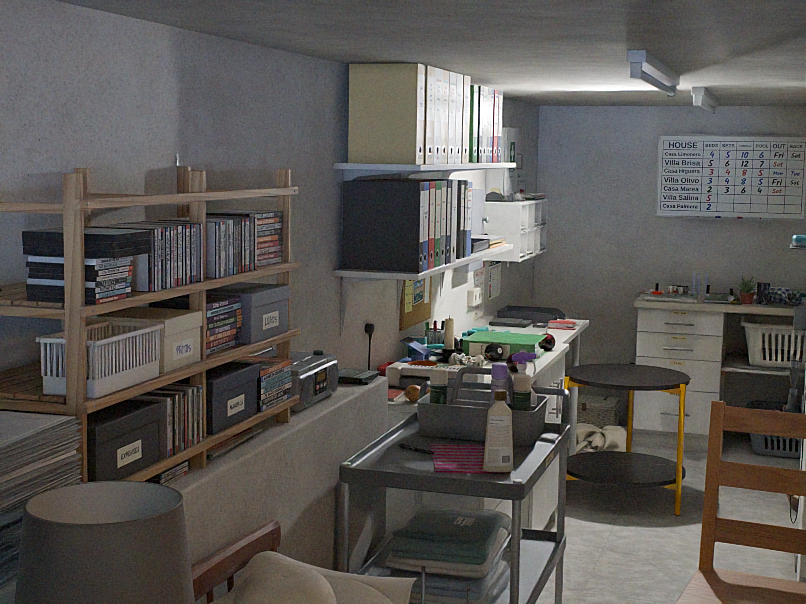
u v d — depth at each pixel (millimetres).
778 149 7339
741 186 7426
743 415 3775
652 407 7155
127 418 2316
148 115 2989
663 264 7634
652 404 7153
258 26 3039
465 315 6181
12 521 1988
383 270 4245
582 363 7860
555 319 6626
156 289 2390
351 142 4237
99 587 1783
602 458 6254
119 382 2278
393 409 4249
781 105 7225
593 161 7692
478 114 4995
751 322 7370
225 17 2846
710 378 7035
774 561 5258
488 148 5179
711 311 6991
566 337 6247
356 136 4229
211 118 3318
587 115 7671
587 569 5106
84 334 2175
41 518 1805
